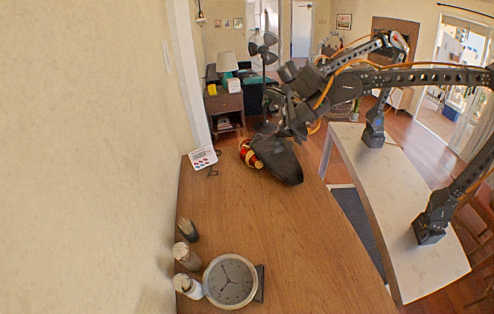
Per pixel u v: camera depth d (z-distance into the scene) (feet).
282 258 1.155
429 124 8.557
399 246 1.480
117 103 0.748
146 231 0.873
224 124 6.872
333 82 1.076
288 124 1.355
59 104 0.343
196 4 5.647
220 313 0.872
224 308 0.829
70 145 0.406
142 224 0.850
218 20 11.916
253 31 21.611
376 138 2.618
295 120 1.359
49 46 0.239
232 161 1.941
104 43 0.565
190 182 1.719
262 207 1.489
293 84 1.302
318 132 7.440
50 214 0.279
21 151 0.196
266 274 1.073
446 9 3.885
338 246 1.190
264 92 6.689
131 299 0.524
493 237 1.943
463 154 5.769
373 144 2.696
